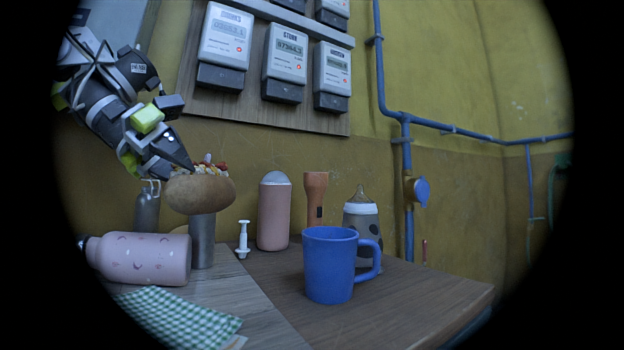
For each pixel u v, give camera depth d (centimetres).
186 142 53.5
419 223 93.0
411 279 34.2
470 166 125.4
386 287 31.8
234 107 59.5
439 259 97.0
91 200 41.1
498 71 165.7
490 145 146.9
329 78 71.0
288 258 44.2
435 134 110.0
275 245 47.5
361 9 96.5
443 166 109.4
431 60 120.7
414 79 108.3
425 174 100.3
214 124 57.7
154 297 22.1
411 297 28.4
